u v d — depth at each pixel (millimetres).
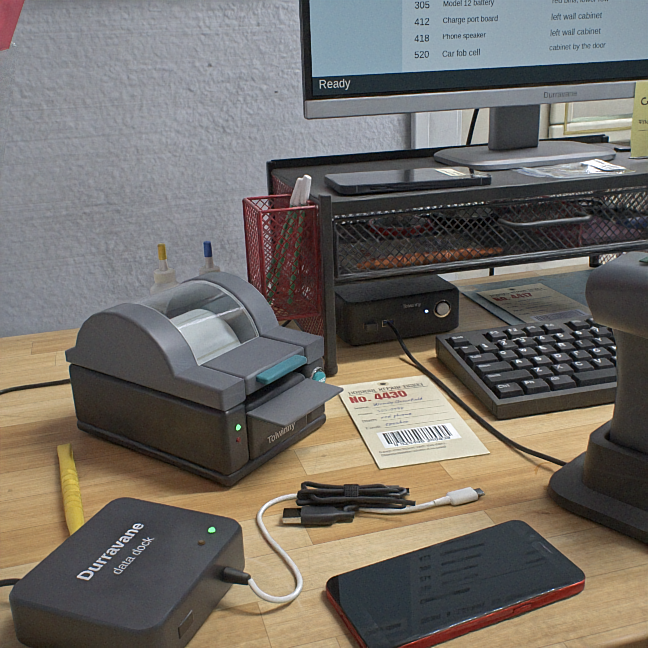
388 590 455
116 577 436
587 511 520
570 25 788
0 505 569
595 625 436
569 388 676
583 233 787
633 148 849
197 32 1003
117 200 1041
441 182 739
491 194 742
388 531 522
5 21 461
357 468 597
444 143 1128
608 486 521
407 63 755
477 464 596
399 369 764
